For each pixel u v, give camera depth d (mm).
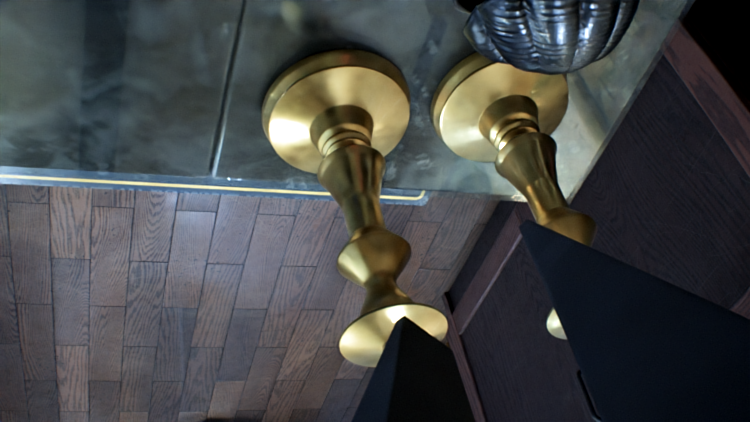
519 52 337
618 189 1165
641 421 58
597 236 1210
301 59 435
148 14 393
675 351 61
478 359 1563
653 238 1081
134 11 390
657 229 1074
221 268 1551
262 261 1560
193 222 1438
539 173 423
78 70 408
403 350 99
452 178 533
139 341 1681
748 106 916
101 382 1773
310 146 454
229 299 1631
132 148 457
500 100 454
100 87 420
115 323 1617
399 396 93
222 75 432
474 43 352
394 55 446
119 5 385
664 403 58
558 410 1280
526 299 1403
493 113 454
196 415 1967
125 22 393
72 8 380
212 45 416
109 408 1866
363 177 406
